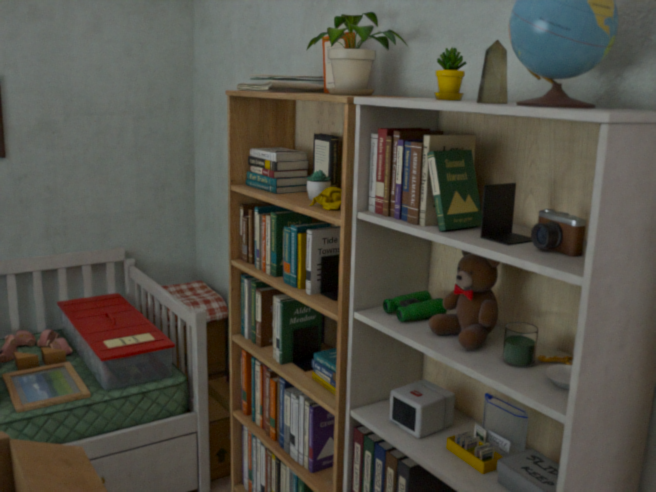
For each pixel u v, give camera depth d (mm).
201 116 3562
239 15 3081
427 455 1831
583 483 1448
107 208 3495
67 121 3295
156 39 3450
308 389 2300
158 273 3726
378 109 1900
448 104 1566
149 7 3396
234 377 2817
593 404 1401
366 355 2069
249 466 2852
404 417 1944
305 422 2400
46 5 3131
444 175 1702
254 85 2419
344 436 2170
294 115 2714
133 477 2790
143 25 3399
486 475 1741
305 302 2238
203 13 3407
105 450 2698
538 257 1468
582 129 1614
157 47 3462
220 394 3290
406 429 1946
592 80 1602
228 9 3167
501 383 1541
